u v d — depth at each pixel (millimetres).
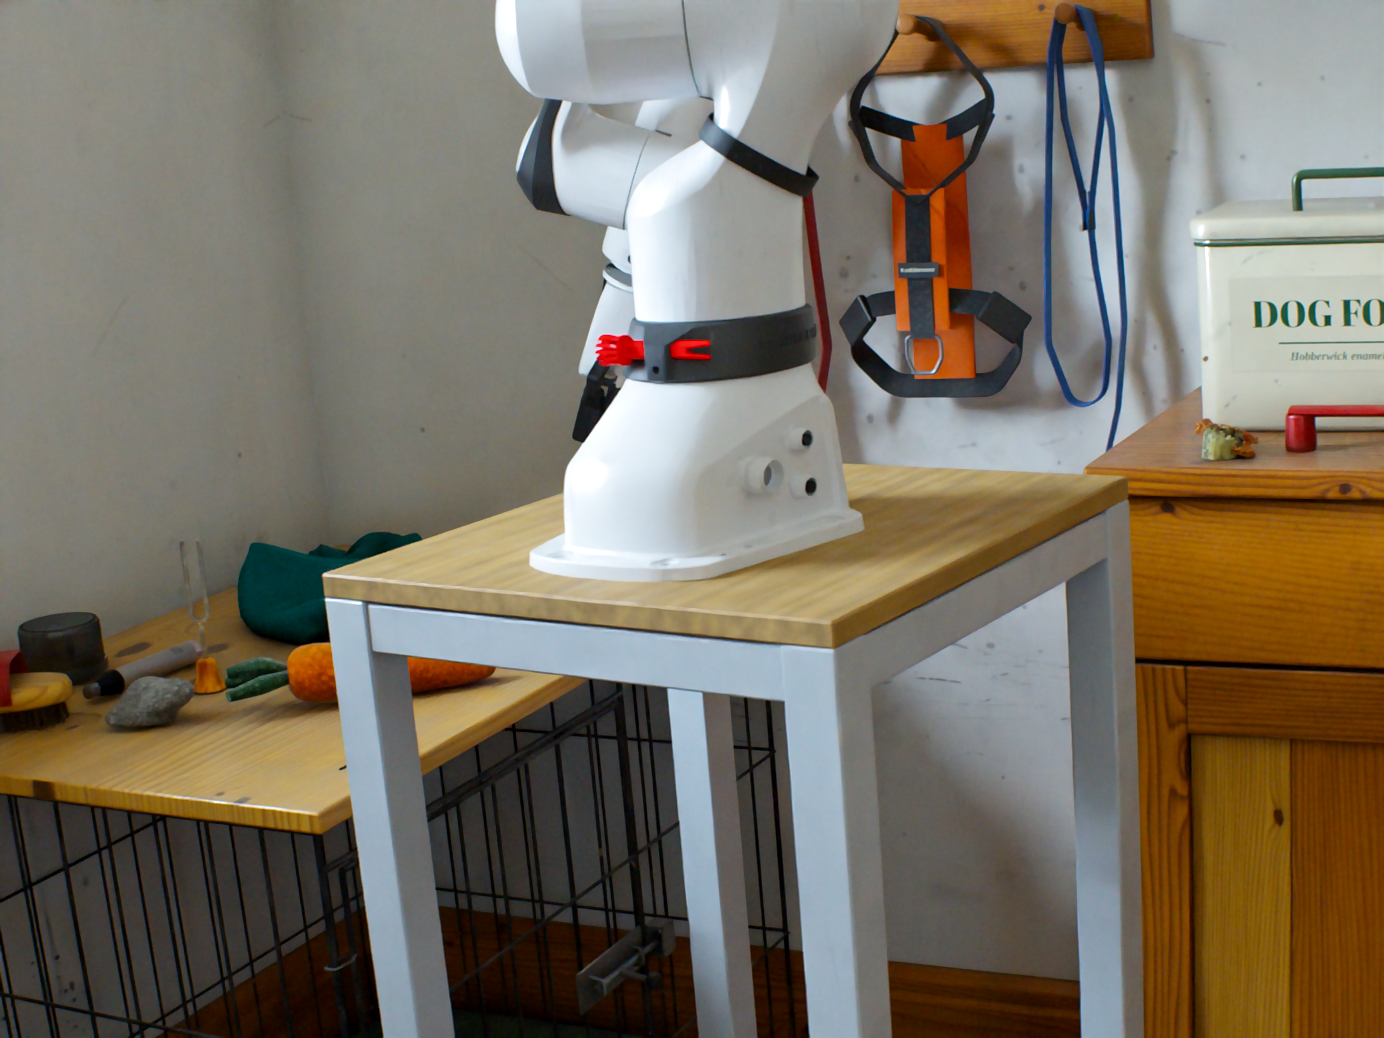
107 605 2212
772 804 2359
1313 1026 1689
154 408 2272
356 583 1371
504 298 2373
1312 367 1693
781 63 1312
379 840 1411
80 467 2172
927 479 1520
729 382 1345
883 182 2142
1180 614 1661
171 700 1831
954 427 2165
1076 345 2088
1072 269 2073
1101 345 2076
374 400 2483
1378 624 1589
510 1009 2566
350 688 1396
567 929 2512
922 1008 2306
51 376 2131
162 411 2283
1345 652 1606
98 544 2198
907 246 2034
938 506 1429
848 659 1181
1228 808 1684
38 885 2122
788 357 1363
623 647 1257
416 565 1389
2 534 2074
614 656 1262
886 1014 1238
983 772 2234
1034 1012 2246
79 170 2157
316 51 2416
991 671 2205
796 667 1186
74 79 2145
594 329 2101
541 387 2376
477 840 2556
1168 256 2026
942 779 2258
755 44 1310
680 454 1311
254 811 1617
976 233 2110
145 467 2261
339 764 1701
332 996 2534
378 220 2427
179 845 2317
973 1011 2278
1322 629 1611
